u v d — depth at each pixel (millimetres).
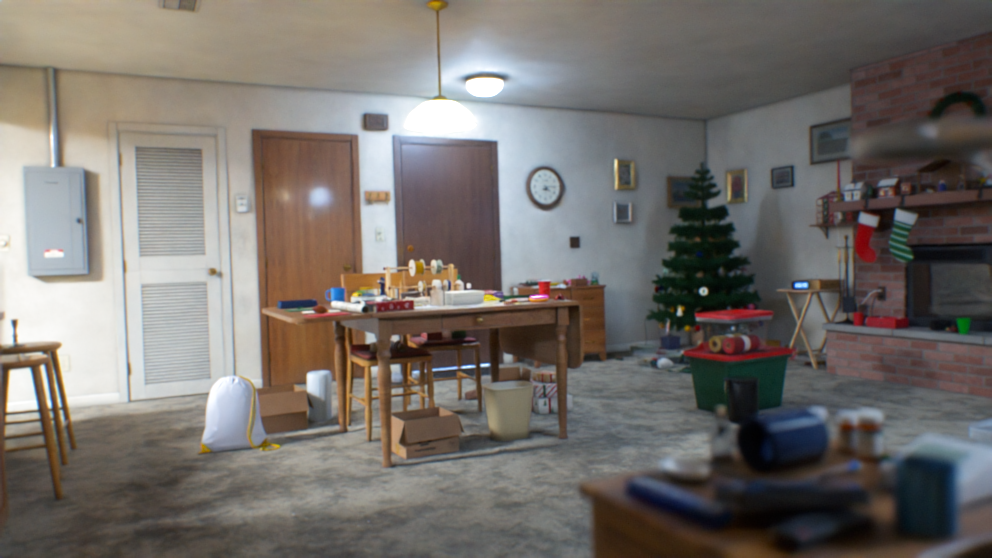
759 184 7256
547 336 4255
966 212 5061
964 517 1047
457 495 3084
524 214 6896
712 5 4210
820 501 1028
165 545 2618
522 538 2597
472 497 3052
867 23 4625
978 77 4955
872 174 5693
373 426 4399
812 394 4987
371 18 4276
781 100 6973
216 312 5668
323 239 6038
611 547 1195
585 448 3771
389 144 6285
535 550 2488
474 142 6636
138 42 4604
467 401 5081
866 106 5719
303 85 5862
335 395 5444
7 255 5043
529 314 3874
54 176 5078
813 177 6681
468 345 4674
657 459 3534
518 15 4296
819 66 5699
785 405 4662
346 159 6116
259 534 2702
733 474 1270
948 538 972
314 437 4163
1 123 5017
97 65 5102
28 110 5088
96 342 5297
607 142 7317
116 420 4765
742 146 7437
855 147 951
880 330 5377
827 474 1247
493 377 4694
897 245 5255
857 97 5787
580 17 4363
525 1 4061
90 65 5097
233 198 5713
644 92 6468
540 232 6978
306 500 3073
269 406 4248
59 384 3961
